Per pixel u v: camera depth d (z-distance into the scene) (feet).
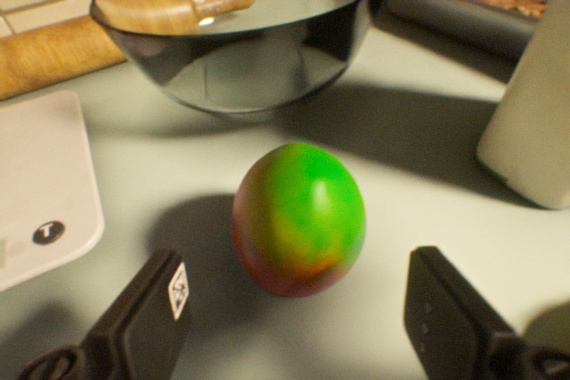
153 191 0.784
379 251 0.618
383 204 0.692
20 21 1.309
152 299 0.264
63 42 1.114
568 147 0.546
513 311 0.522
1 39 1.076
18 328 0.581
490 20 0.998
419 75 1.022
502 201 0.669
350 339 0.517
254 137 0.889
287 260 0.382
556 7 0.490
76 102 0.992
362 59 1.125
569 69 0.499
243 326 0.546
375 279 0.581
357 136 0.851
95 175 0.844
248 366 0.504
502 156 0.657
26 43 1.081
